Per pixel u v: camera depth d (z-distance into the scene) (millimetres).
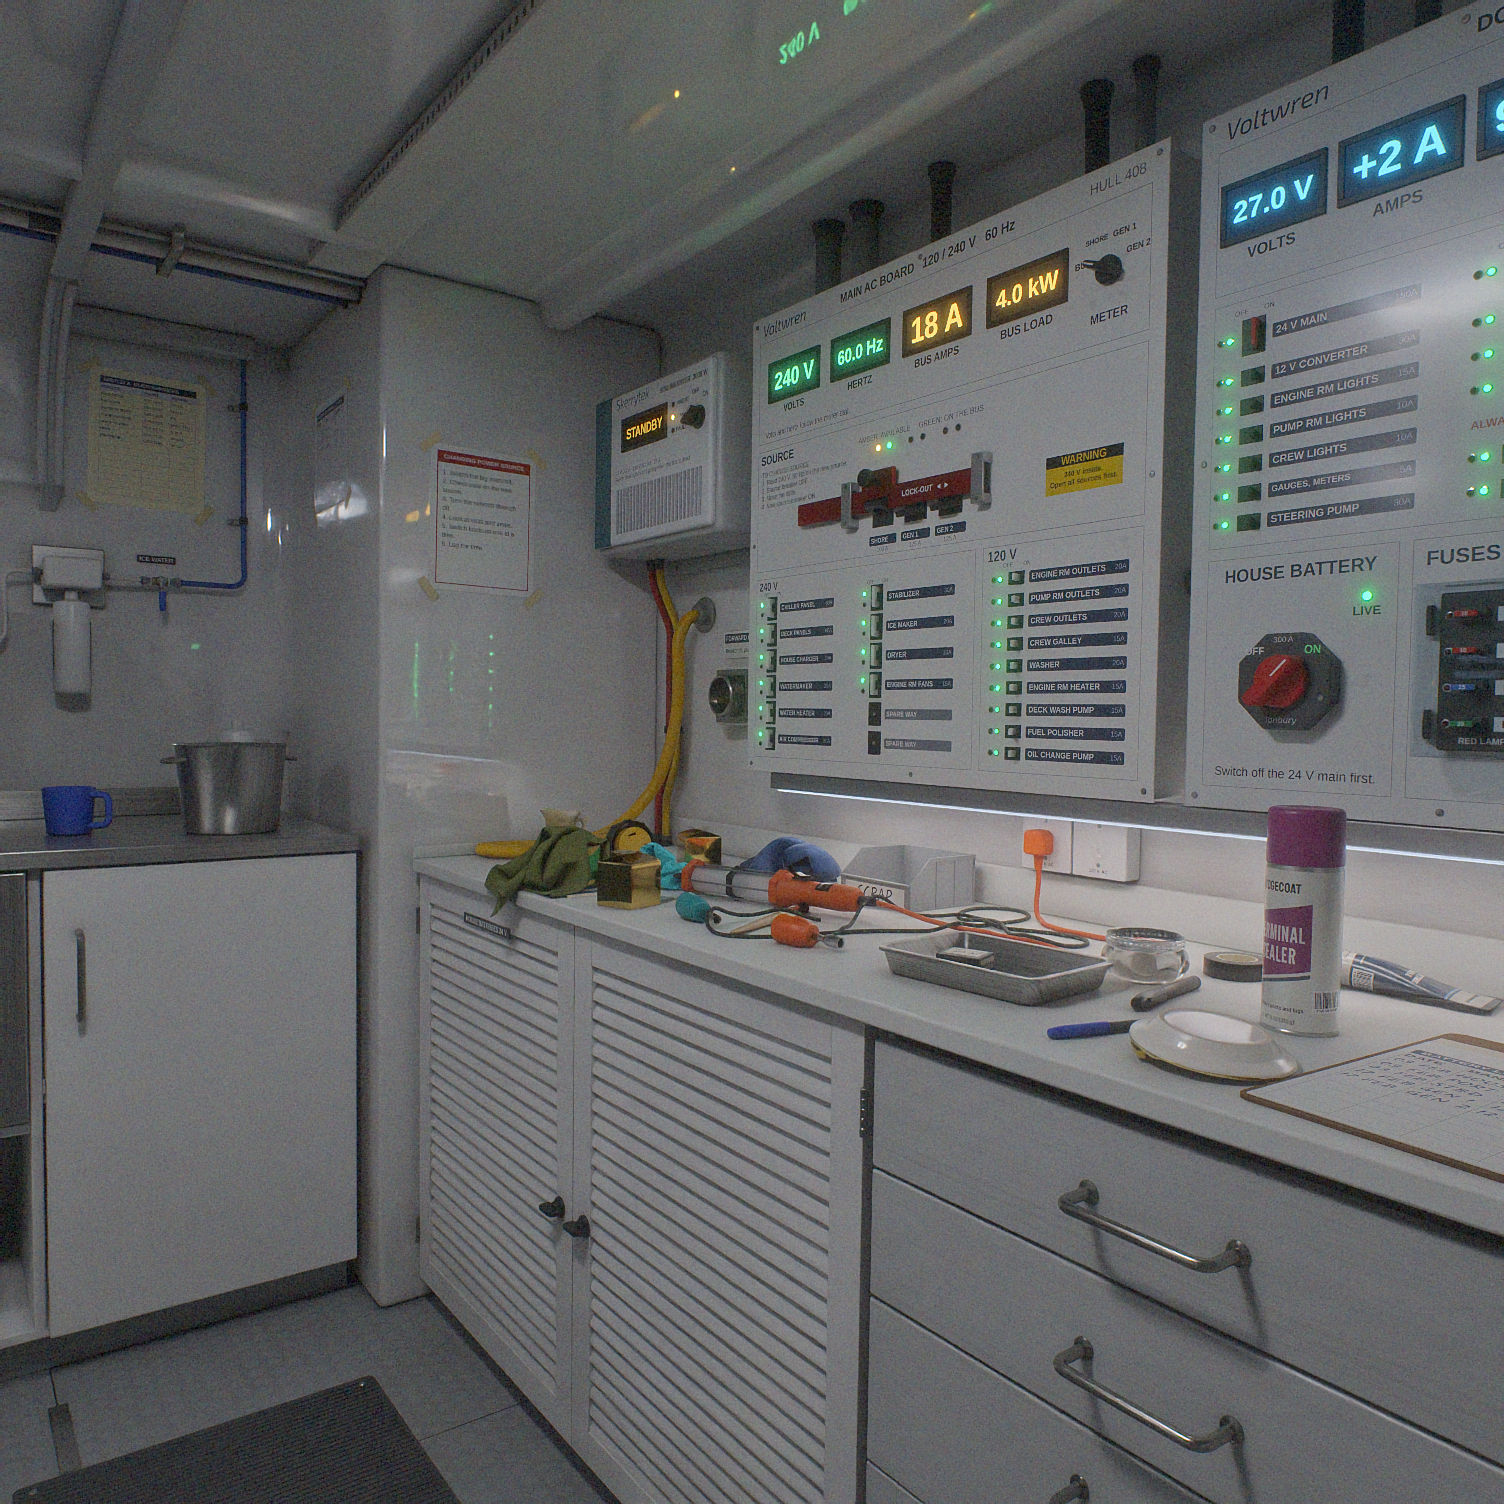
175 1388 1888
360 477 2177
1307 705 1150
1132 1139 885
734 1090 1329
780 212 1845
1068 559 1412
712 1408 1367
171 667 2475
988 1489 1008
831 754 1780
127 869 1915
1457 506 1055
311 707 2462
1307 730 1172
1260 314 1207
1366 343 1119
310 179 1749
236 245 2003
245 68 1444
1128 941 1175
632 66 1431
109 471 2388
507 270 2104
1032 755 1461
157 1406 1838
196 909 1981
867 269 1805
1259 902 1364
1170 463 1321
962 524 1553
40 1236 1878
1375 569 1115
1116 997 1133
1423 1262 713
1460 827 1057
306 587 2483
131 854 1911
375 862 2132
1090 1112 920
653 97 1503
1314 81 1156
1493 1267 681
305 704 2499
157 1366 1950
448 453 2157
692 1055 1394
